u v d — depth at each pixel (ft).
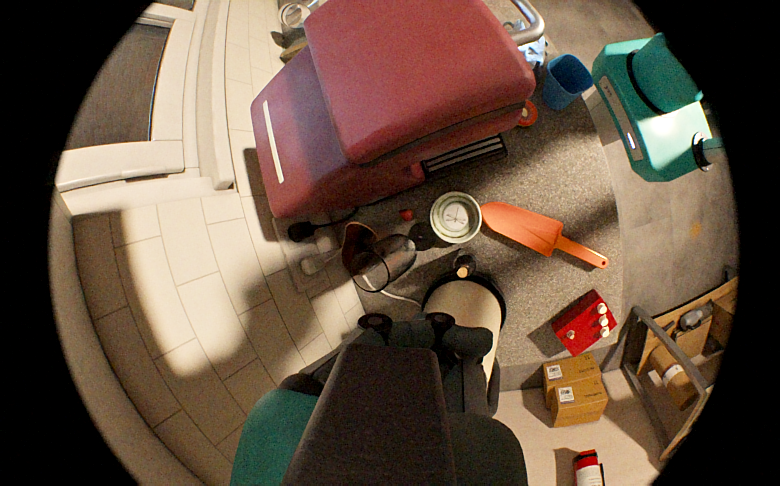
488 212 1.196
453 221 1.284
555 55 0.729
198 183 0.811
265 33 1.200
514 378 4.423
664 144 0.545
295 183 0.678
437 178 1.202
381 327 0.264
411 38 0.327
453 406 0.198
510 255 1.212
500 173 1.118
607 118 1.040
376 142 0.440
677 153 0.498
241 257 0.974
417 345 0.270
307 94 0.571
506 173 1.103
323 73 0.431
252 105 0.694
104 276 0.331
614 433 1.799
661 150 0.573
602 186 0.857
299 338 1.172
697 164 0.402
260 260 1.077
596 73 0.720
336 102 0.440
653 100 0.466
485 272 1.304
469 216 1.234
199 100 0.849
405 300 1.602
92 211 0.294
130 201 0.473
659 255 2.317
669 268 2.196
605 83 0.696
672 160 0.538
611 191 0.834
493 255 1.257
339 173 0.603
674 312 1.837
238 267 0.947
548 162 0.978
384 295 1.670
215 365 0.693
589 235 0.963
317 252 1.452
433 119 0.384
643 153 0.680
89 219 0.274
